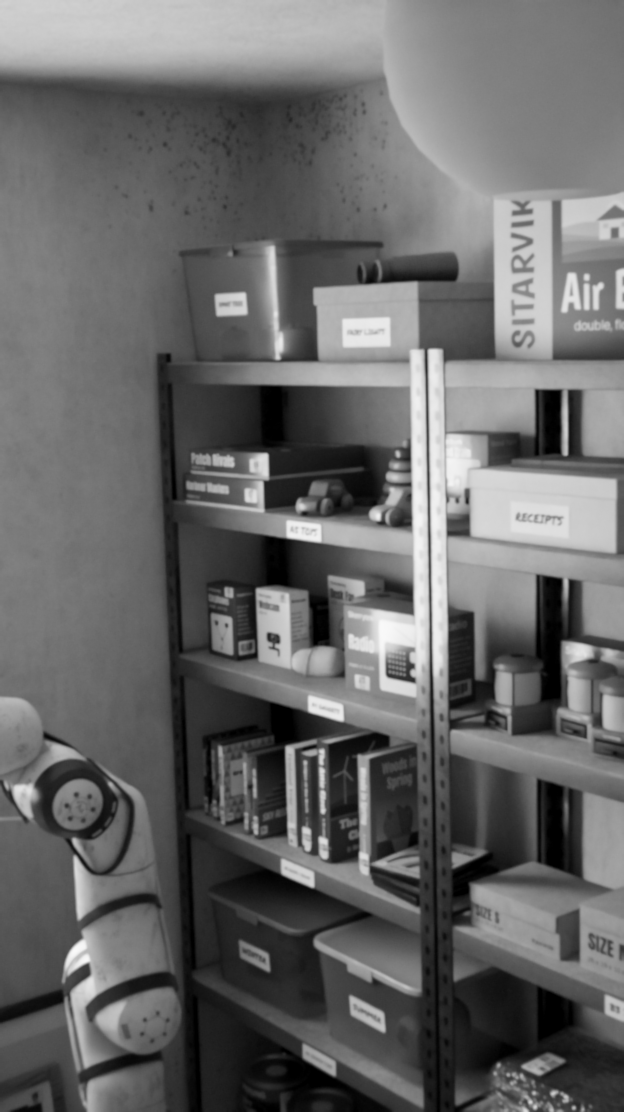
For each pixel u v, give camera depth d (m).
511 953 2.421
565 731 2.398
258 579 3.289
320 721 3.265
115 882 2.051
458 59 1.202
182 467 3.137
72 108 2.898
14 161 2.834
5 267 2.845
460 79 1.209
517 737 2.418
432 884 2.553
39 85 2.846
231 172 3.139
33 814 1.965
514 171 1.253
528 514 2.319
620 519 2.192
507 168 1.252
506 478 2.342
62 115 2.886
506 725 2.438
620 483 2.178
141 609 3.109
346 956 2.807
